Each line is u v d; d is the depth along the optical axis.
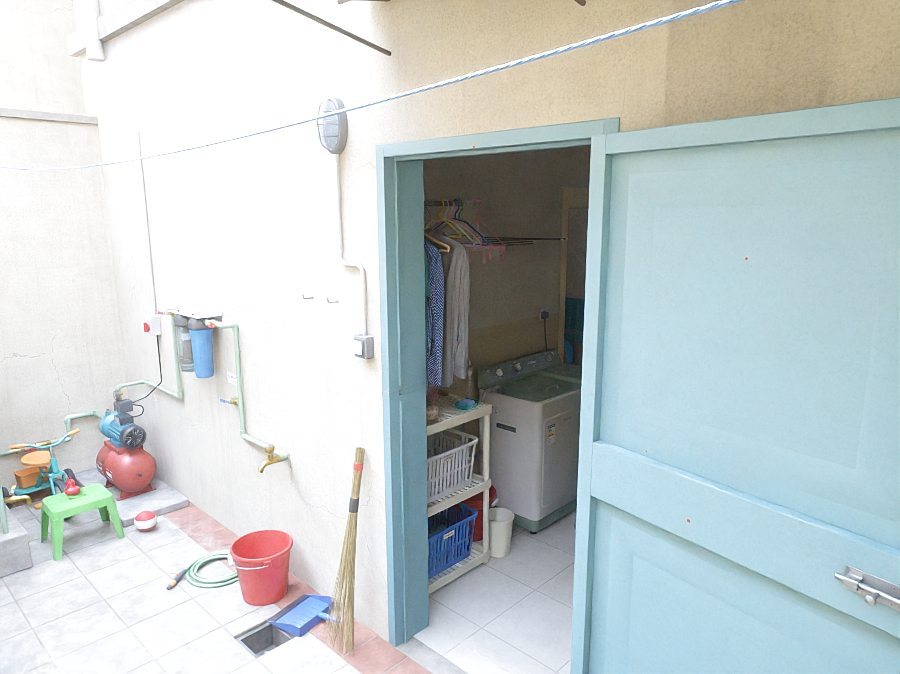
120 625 2.861
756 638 1.453
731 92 1.448
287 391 3.021
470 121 1.994
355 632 2.804
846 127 1.152
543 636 2.771
